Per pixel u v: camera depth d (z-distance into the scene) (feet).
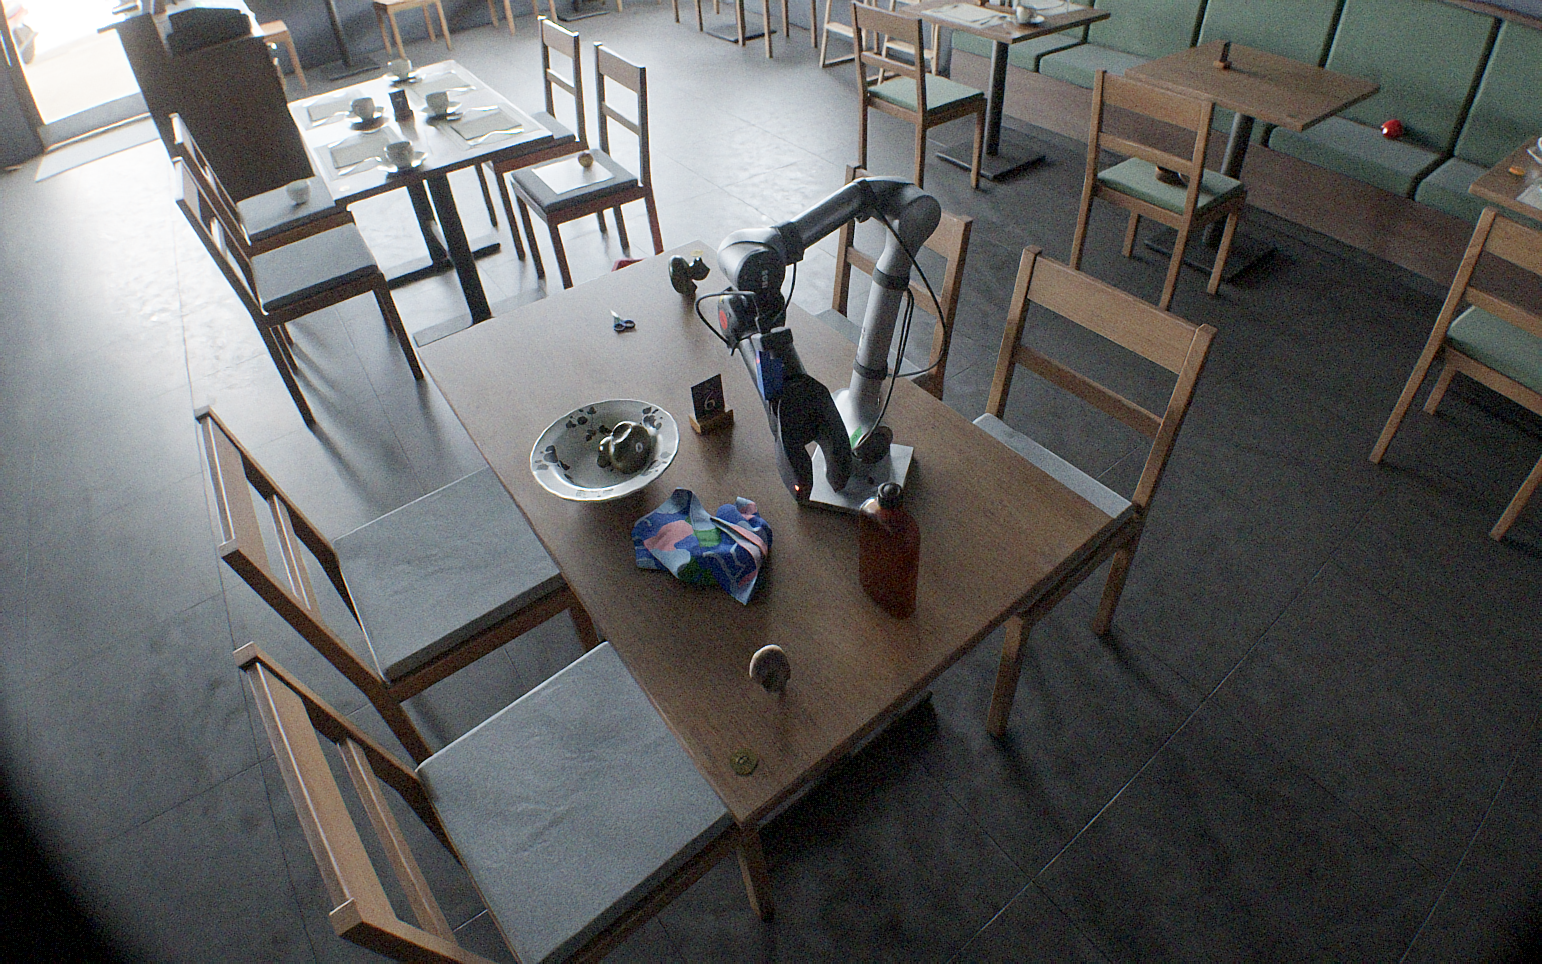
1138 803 5.115
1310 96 8.797
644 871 3.537
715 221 11.948
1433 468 7.399
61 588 6.651
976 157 12.256
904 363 6.525
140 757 5.382
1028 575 3.703
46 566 6.856
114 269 11.684
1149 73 9.418
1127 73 9.535
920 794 5.252
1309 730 5.421
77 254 12.230
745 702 3.245
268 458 8.069
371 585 4.877
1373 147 9.965
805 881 4.829
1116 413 5.217
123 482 7.802
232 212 9.673
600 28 21.265
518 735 4.084
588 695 4.269
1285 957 4.266
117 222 13.134
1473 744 5.185
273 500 4.665
